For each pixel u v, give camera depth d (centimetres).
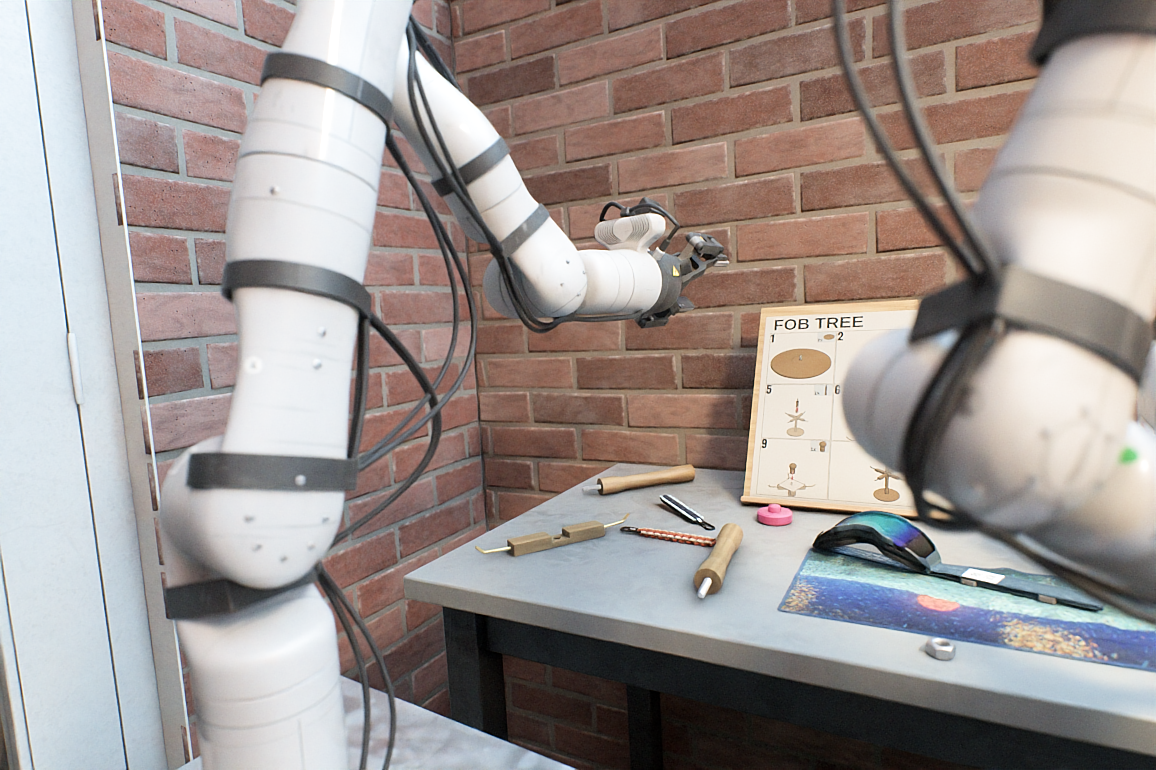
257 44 100.4
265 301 40.5
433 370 134.9
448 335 139.0
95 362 86.0
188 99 90.9
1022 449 22.5
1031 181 24.7
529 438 142.2
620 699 138.8
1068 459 22.5
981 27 95.5
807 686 60.5
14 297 78.4
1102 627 56.7
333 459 42.9
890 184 103.5
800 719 61.1
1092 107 23.7
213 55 94.2
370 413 120.3
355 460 45.5
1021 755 52.7
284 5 104.6
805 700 60.7
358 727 66.0
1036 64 28.2
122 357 87.4
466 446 144.5
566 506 102.5
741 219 115.3
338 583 113.4
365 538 119.1
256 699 41.3
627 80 122.4
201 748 42.8
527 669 149.7
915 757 111.4
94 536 86.4
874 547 78.4
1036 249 23.7
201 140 92.6
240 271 40.6
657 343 125.5
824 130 107.2
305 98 41.9
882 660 53.9
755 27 110.3
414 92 47.1
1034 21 92.6
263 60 101.2
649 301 74.6
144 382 85.7
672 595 68.5
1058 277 22.9
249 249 41.0
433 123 49.3
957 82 97.6
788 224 111.5
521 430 143.0
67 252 83.3
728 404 120.2
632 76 121.8
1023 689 48.8
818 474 94.6
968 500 24.0
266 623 43.7
